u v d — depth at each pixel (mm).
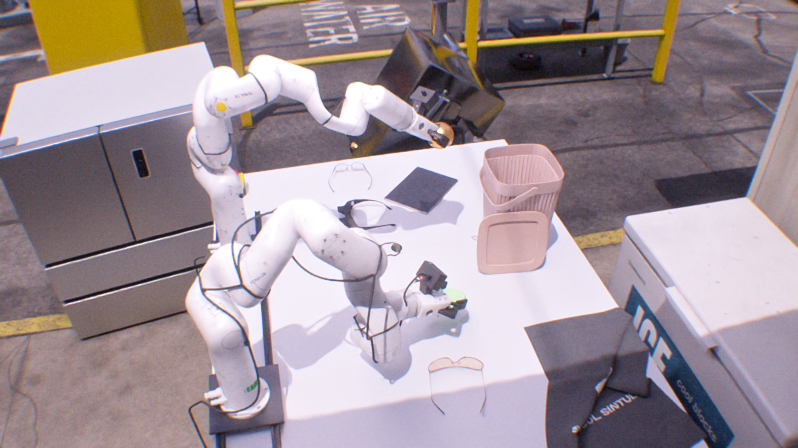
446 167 2271
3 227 3384
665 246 1860
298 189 2180
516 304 1718
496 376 1524
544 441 1371
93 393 2461
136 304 2691
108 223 2401
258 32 5653
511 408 1447
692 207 2014
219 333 1231
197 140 1593
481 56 4416
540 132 4076
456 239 1947
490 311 1700
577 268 1828
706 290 1702
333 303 1737
